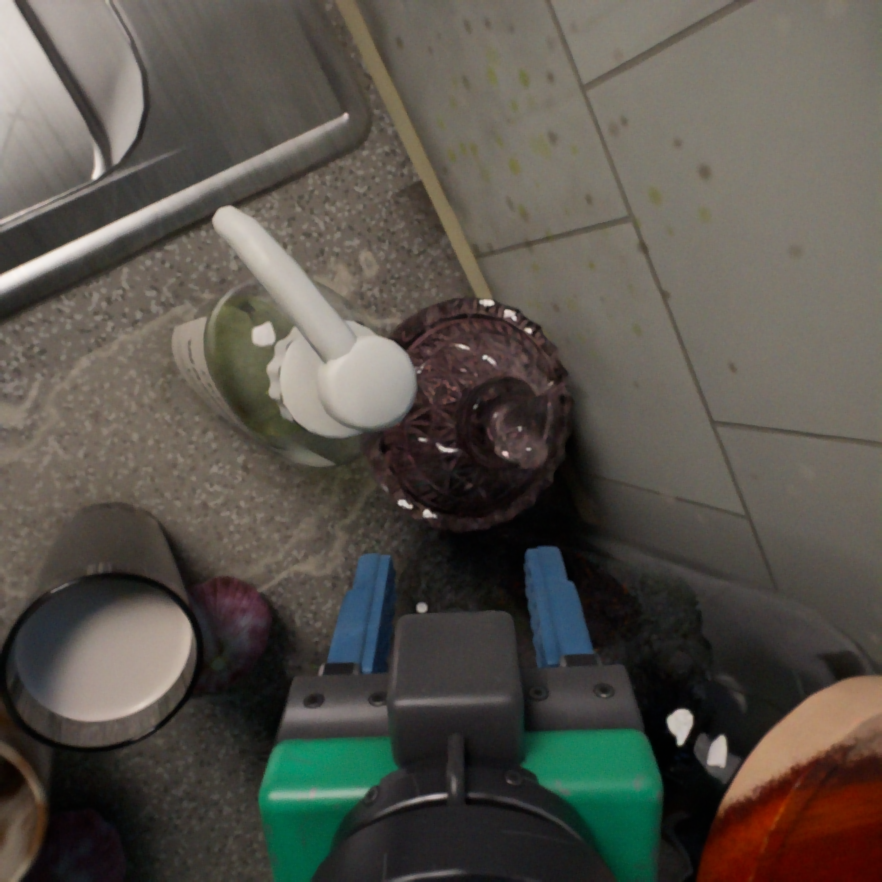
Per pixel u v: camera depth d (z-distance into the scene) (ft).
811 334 0.824
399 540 1.416
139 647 0.864
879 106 0.628
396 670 0.466
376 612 0.667
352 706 0.519
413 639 0.493
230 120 1.196
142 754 1.260
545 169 1.062
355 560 1.383
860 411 0.826
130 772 1.255
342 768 0.464
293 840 0.458
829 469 0.917
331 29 1.243
